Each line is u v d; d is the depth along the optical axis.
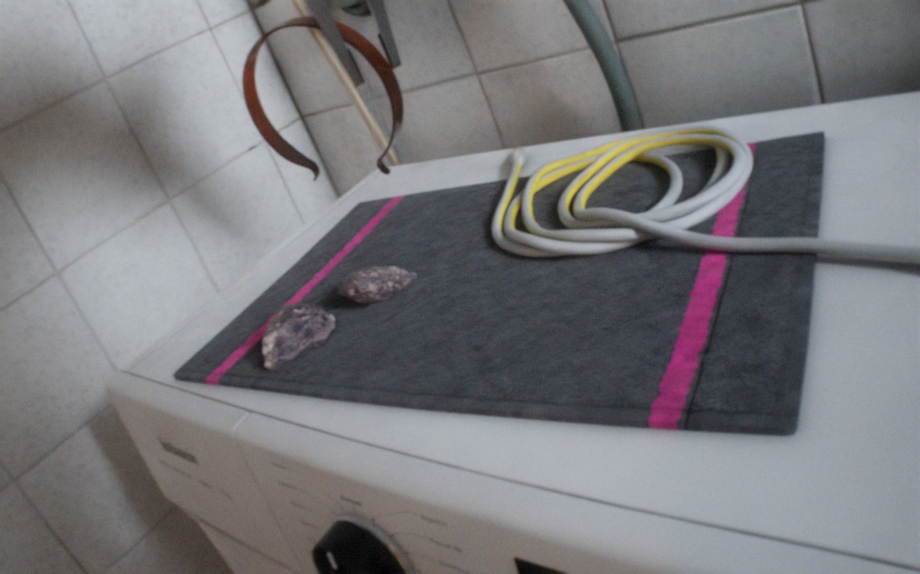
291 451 0.345
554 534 0.228
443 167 0.653
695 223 0.350
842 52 0.422
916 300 0.233
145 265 0.740
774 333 0.253
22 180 0.657
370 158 0.836
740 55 0.476
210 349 0.491
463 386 0.321
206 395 0.437
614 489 0.230
